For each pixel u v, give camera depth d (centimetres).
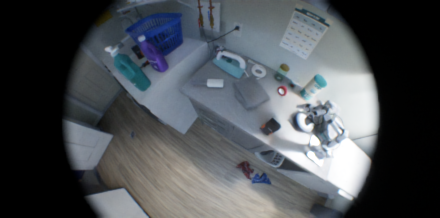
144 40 45.0
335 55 37.3
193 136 147.5
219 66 73.7
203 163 133.6
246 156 136.5
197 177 126.3
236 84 67.4
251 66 76.4
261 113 61.3
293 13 35.8
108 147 136.2
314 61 49.7
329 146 38.7
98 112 149.2
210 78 71.5
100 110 157.7
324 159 48.7
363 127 48.1
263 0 38.4
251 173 123.4
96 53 100.1
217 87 68.4
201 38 90.4
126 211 75.6
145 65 68.4
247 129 57.8
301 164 48.9
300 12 33.1
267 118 60.1
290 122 58.9
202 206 110.8
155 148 139.9
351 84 40.0
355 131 56.5
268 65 77.2
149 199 110.1
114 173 119.8
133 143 141.5
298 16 35.5
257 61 79.0
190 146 142.1
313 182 72.7
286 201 108.6
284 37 50.7
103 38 97.1
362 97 38.1
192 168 130.8
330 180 47.6
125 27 117.7
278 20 44.1
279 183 119.9
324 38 35.3
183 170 129.4
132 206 88.9
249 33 62.8
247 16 52.1
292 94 66.9
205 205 111.5
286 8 35.7
